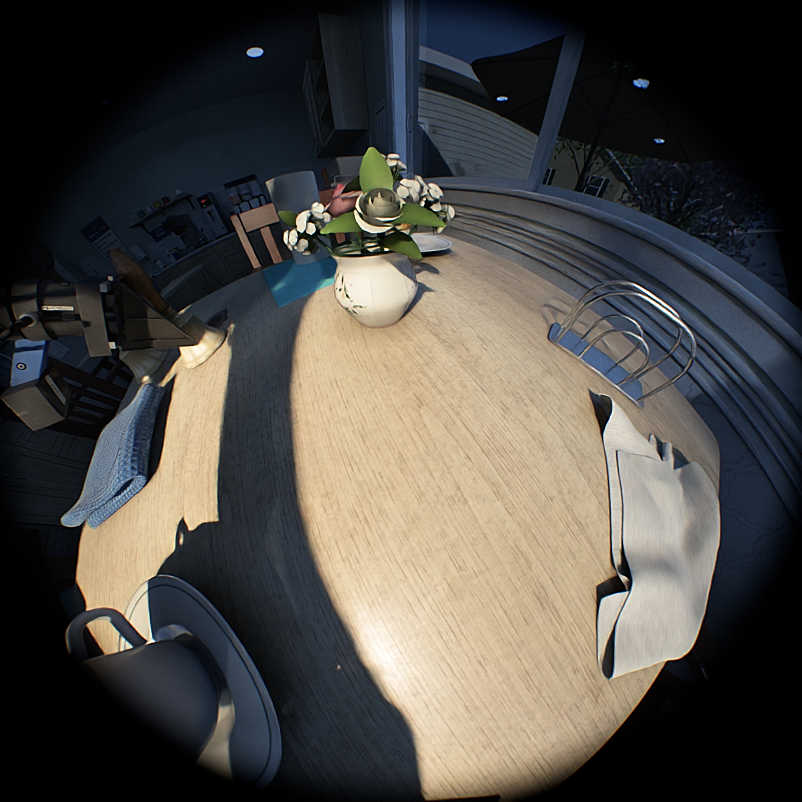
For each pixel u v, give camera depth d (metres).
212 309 0.260
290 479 0.103
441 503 0.096
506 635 0.051
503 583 0.068
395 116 0.487
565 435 0.113
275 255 0.594
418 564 0.078
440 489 0.100
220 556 0.071
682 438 0.096
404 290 0.136
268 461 0.108
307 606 0.063
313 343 0.171
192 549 0.069
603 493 0.087
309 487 0.101
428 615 0.062
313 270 0.291
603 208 0.270
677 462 0.084
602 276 0.334
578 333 0.184
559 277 0.462
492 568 0.074
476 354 0.158
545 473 0.100
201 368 0.164
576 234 0.330
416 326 0.180
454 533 0.086
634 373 0.113
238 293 0.283
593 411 0.123
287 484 0.101
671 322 0.216
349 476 0.105
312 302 0.220
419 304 0.204
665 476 0.073
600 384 0.139
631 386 0.132
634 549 0.059
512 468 0.104
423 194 0.086
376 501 0.097
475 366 0.150
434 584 0.072
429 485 0.102
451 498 0.097
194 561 0.065
